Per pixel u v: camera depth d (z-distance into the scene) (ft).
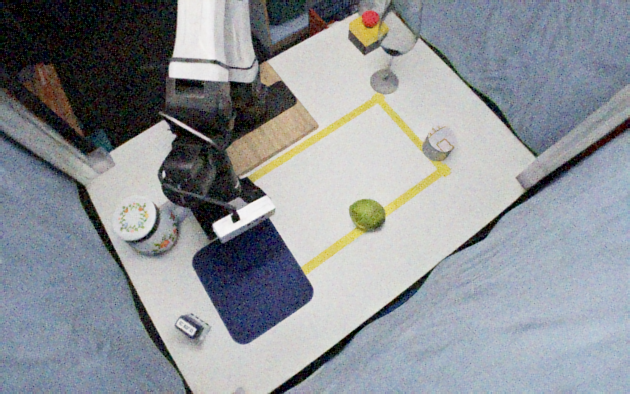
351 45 2.811
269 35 5.946
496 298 0.850
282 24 6.289
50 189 2.007
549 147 2.390
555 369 0.384
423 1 2.602
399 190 2.410
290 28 6.259
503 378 0.463
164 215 2.055
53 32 6.214
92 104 5.991
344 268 2.232
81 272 1.714
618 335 0.342
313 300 2.166
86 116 5.910
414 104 2.637
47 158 1.982
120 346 1.669
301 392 1.688
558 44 1.926
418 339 0.976
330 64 2.746
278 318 2.117
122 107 5.971
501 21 2.124
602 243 0.658
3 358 0.919
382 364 1.060
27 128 1.734
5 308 1.102
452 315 0.976
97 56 6.345
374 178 2.436
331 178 2.432
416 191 2.409
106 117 5.904
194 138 1.535
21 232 1.405
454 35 2.579
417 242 2.293
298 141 2.522
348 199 2.384
